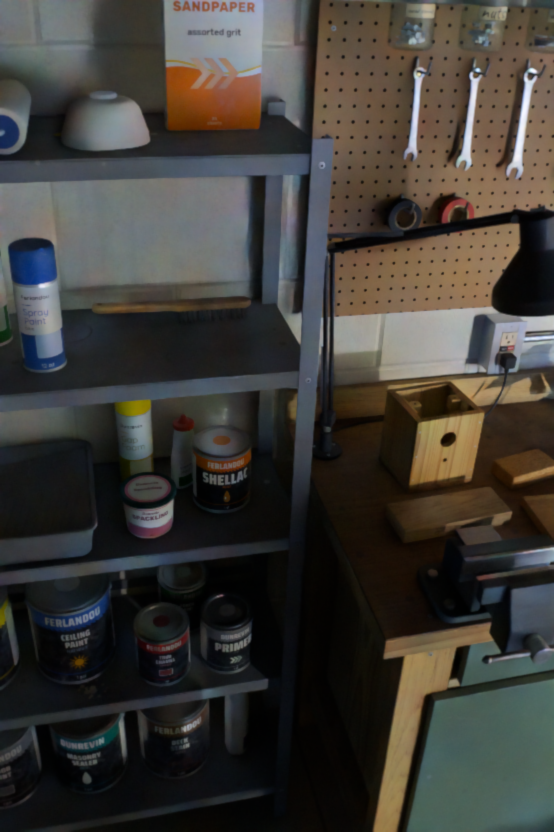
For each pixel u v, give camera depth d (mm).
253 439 1654
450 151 1406
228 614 1576
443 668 1285
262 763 1838
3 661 1527
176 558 1381
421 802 1444
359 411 1650
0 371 1210
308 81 1314
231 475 1429
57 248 1363
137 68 1243
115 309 1336
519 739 1412
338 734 1841
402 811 1480
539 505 1391
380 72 1308
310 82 1315
